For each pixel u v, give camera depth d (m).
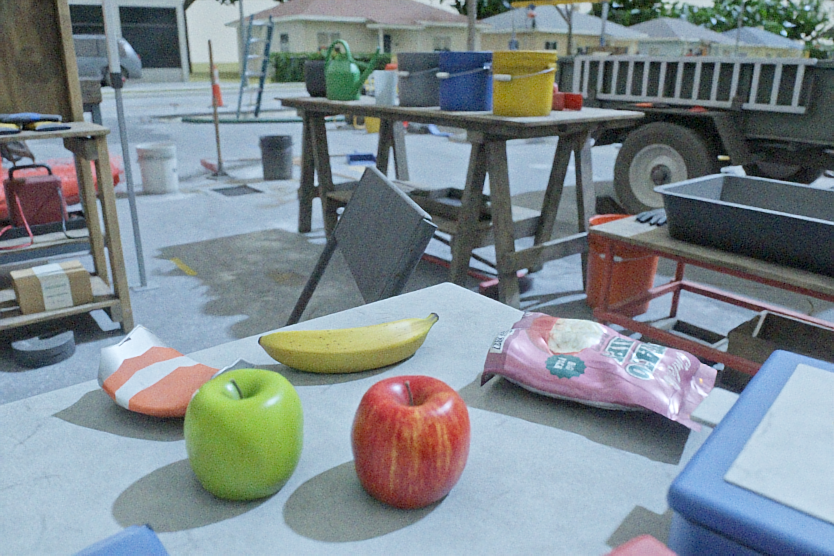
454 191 3.245
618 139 4.192
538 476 0.404
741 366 1.817
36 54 2.262
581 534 0.353
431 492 0.363
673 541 0.298
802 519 0.262
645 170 3.908
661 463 0.416
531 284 2.825
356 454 0.373
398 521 0.364
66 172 4.351
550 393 0.477
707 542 0.280
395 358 0.545
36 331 2.207
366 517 0.367
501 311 0.671
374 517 0.367
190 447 0.368
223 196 4.761
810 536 0.252
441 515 0.369
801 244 1.658
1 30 2.173
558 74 4.475
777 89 3.305
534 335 0.507
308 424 0.461
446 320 0.647
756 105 3.405
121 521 0.360
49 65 2.298
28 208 2.803
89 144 2.100
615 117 2.445
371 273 0.891
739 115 3.538
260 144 5.321
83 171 2.407
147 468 0.408
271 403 0.372
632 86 4.063
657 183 3.861
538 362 0.482
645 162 3.890
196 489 0.389
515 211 3.029
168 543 0.344
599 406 0.462
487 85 2.507
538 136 2.526
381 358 0.535
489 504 0.378
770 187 2.130
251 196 4.762
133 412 0.474
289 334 0.531
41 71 2.287
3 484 0.389
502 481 0.399
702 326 2.322
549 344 0.502
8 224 2.900
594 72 4.267
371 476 0.364
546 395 0.482
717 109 3.656
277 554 0.338
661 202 3.845
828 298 1.592
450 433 0.360
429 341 0.599
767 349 1.877
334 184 3.800
